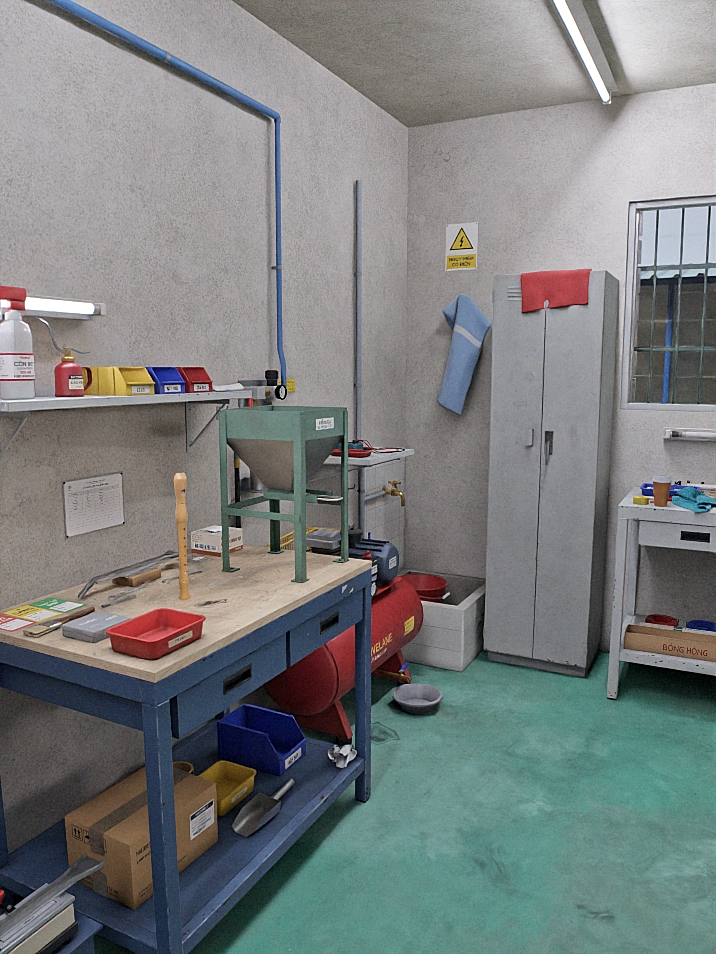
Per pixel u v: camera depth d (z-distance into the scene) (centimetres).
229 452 258.3
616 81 308.3
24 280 178.8
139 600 185.9
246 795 209.8
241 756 226.9
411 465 396.5
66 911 139.9
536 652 336.1
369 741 233.3
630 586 347.8
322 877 199.1
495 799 236.2
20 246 177.0
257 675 174.4
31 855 182.7
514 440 328.0
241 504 220.0
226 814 201.6
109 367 189.5
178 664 147.4
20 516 182.7
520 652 339.7
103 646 154.5
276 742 238.6
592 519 316.7
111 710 157.1
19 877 174.3
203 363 242.3
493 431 331.9
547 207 346.3
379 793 240.0
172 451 231.8
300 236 289.5
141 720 153.2
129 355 212.3
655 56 282.2
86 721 206.6
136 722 154.0
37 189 180.0
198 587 197.3
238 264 255.2
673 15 248.2
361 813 228.9
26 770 188.9
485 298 366.0
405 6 245.4
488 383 371.0
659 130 319.7
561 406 316.5
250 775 214.0
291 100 276.9
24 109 174.7
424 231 375.8
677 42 269.3
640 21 253.4
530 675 334.0
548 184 344.7
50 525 191.3
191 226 232.1
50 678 165.1
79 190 191.6
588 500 316.4
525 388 322.7
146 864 166.5
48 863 179.8
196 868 179.0
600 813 227.9
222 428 207.2
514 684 324.4
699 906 186.1
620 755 262.9
